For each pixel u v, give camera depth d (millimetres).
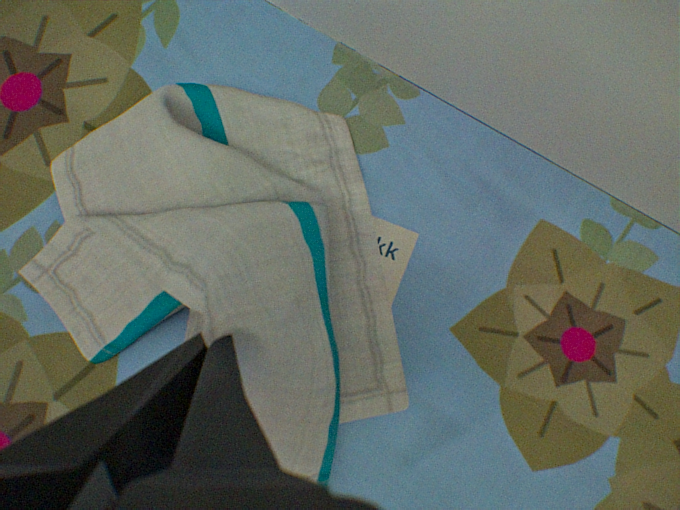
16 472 59
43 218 185
